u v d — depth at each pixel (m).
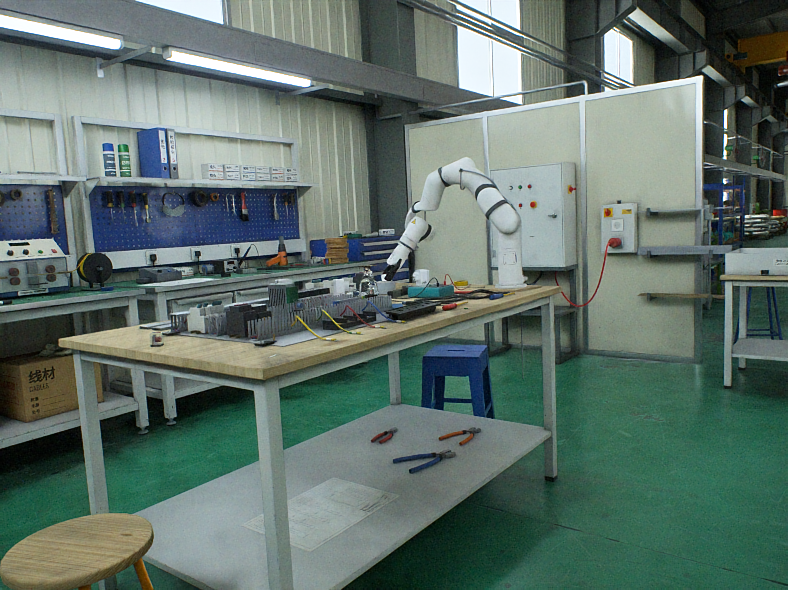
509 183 4.949
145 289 3.591
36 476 3.000
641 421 3.352
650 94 4.499
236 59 4.108
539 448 3.036
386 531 1.836
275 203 5.124
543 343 2.592
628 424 3.315
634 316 4.761
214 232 4.701
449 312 1.999
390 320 1.860
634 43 12.746
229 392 4.387
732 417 3.343
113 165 3.915
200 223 4.601
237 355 1.478
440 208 5.678
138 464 3.090
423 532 2.271
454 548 2.150
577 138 4.853
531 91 5.115
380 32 5.978
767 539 2.107
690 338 4.541
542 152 5.036
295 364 1.395
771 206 30.471
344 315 1.837
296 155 5.327
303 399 4.113
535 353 5.145
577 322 5.037
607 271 4.841
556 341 4.716
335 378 4.638
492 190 2.433
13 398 3.249
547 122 4.981
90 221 3.944
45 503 2.686
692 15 16.565
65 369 3.359
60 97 3.829
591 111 4.764
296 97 5.397
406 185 5.877
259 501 2.082
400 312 1.865
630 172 4.648
